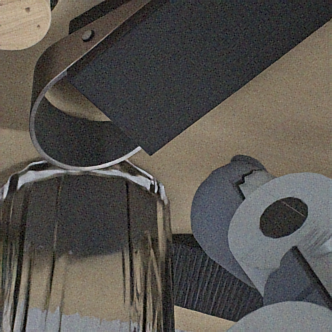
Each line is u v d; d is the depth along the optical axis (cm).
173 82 24.4
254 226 14.7
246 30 23.9
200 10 22.8
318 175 14.8
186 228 35.6
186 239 35.7
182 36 23.3
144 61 23.5
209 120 29.5
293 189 14.9
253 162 17.2
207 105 25.5
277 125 29.9
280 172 32.4
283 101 28.8
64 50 24.2
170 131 25.8
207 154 31.2
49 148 25.9
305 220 14.1
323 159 31.9
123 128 25.0
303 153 31.5
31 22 12.3
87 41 23.6
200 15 22.9
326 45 26.6
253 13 23.5
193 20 23.0
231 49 24.2
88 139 27.4
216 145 30.7
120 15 23.3
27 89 27.6
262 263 13.9
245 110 29.1
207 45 23.8
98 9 24.3
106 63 23.1
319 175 14.8
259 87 28.1
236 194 15.8
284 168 32.2
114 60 23.1
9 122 29.0
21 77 27.1
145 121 25.1
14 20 12.3
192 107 25.3
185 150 30.9
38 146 25.3
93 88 23.6
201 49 23.8
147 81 24.1
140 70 23.7
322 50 26.7
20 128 29.3
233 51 24.3
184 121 25.7
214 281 37.3
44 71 24.3
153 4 22.6
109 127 27.9
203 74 24.5
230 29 23.7
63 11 24.7
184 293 39.0
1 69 26.7
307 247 13.6
